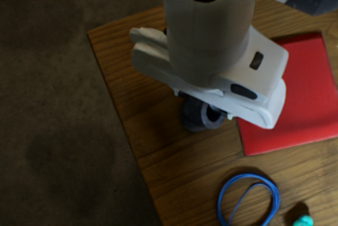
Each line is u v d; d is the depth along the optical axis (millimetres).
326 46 832
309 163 785
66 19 1788
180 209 767
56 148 1678
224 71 578
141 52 671
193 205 768
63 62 1750
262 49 594
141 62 698
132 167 1666
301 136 782
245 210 767
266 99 587
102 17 1791
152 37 654
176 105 805
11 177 1654
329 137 789
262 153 788
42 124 1697
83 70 1744
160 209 766
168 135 793
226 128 797
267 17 843
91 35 832
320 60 817
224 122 799
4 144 1680
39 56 1754
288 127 788
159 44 660
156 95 809
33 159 1669
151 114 801
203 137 793
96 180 1655
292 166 784
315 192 775
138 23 838
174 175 779
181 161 784
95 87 1730
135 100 806
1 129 1692
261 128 790
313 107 801
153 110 803
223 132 795
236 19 492
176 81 698
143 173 779
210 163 784
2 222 1619
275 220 764
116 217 1627
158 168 781
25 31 1776
